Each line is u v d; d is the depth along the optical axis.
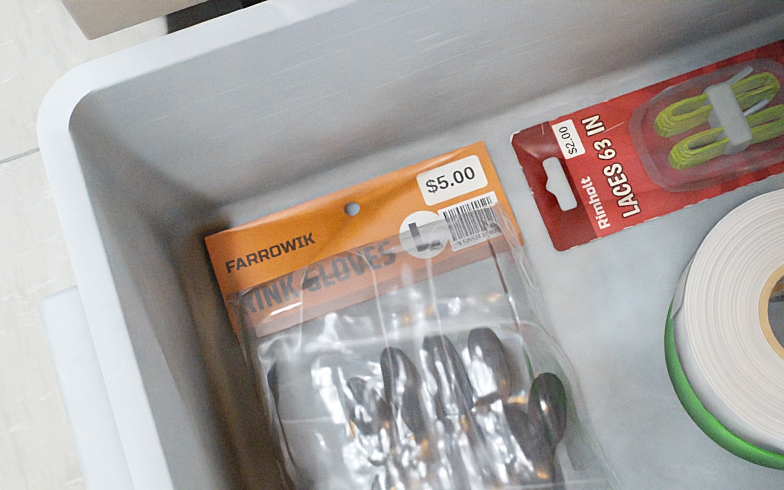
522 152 0.494
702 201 0.484
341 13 0.374
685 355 0.429
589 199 0.487
